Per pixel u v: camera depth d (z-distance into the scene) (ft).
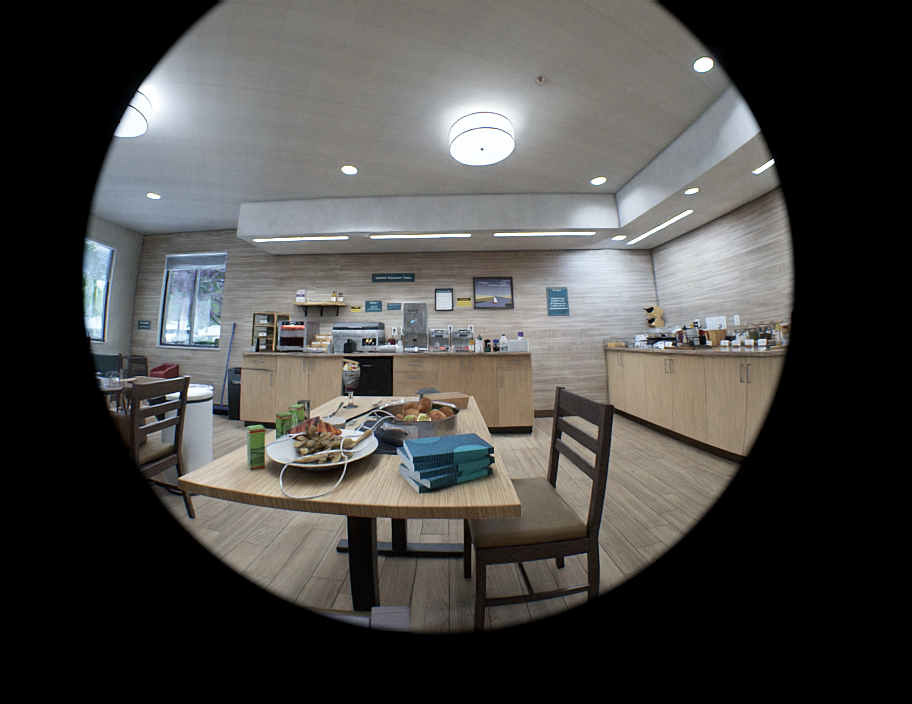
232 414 12.127
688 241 11.648
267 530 4.891
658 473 6.788
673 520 4.649
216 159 8.884
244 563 3.788
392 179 10.666
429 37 5.307
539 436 10.525
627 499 5.806
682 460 7.288
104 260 12.509
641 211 9.987
